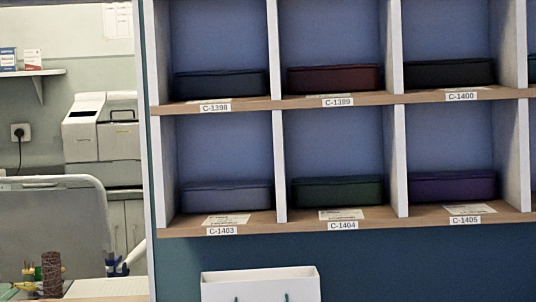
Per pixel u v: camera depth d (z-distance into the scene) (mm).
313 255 2092
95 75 5267
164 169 1844
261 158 2065
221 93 1948
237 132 2061
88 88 5273
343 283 2096
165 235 1826
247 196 1965
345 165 2064
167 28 1991
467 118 2052
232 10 2039
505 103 1906
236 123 2059
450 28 2036
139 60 2057
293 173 2067
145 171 2077
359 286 2096
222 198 1966
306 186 1963
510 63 1848
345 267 2093
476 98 1796
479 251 2086
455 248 2086
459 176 1956
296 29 2041
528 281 2090
